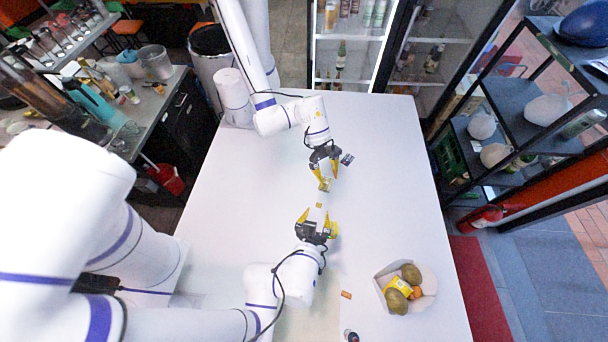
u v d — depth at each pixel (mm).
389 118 1415
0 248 187
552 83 2818
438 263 950
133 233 356
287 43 3363
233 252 979
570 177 1241
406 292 790
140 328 303
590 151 1120
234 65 1649
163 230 1828
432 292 823
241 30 727
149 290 660
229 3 700
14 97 1470
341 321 842
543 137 1055
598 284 1597
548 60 1354
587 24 961
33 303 200
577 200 1274
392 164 1225
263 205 1098
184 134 1697
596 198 1192
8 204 199
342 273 931
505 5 1252
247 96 1252
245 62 755
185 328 368
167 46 3205
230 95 1194
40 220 208
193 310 416
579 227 1822
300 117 779
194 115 1819
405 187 1148
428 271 825
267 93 798
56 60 1118
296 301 603
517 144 1179
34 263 201
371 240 1004
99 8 1315
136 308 326
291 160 1244
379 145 1297
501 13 1287
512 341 1419
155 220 1874
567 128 1176
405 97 1521
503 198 1617
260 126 805
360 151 1275
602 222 1843
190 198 1121
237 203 1105
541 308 1521
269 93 804
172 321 353
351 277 923
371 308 863
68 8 3533
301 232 771
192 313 403
